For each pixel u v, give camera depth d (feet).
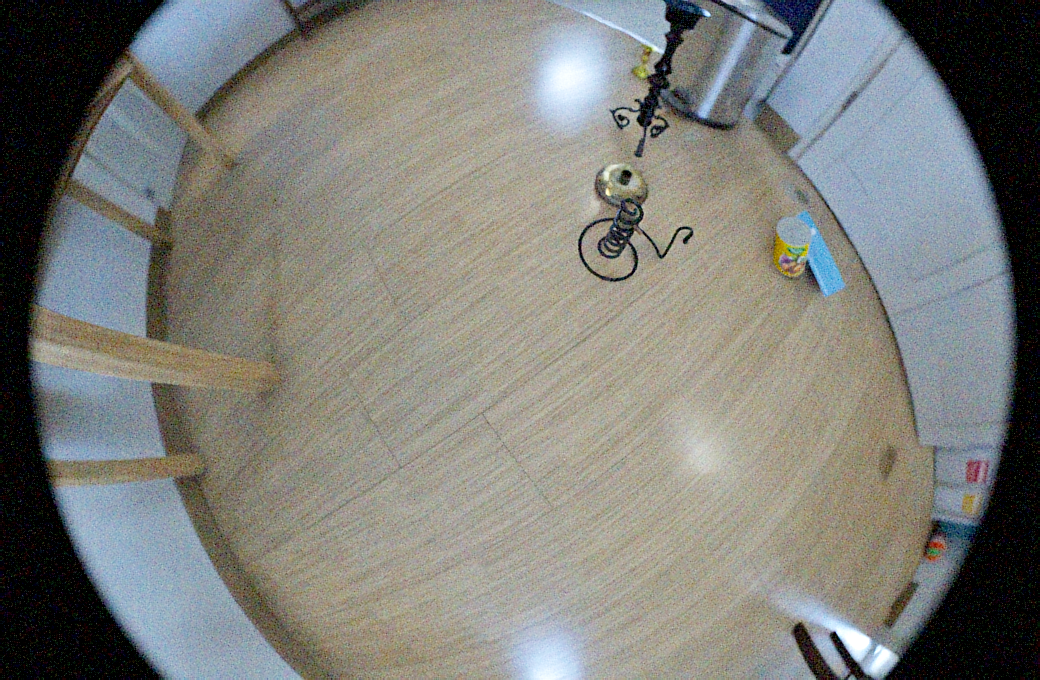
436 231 1.699
